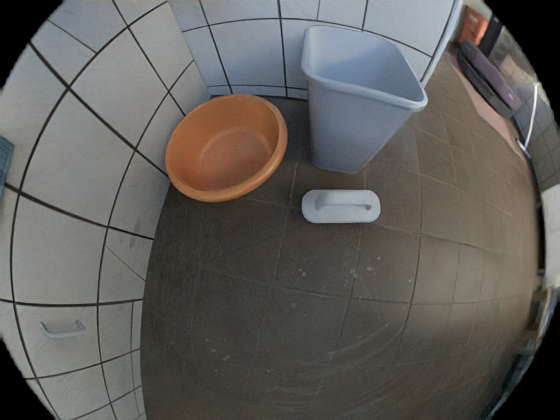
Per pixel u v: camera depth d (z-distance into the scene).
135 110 0.266
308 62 0.211
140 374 0.318
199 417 0.282
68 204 0.172
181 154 0.394
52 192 0.137
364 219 0.345
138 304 0.358
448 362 0.252
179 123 0.372
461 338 0.265
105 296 0.255
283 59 0.352
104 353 0.217
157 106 0.319
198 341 0.347
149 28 0.188
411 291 0.332
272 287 0.369
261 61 0.366
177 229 0.414
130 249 0.333
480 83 0.397
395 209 0.381
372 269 0.356
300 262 0.375
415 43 0.191
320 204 0.333
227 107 0.403
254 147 0.442
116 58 0.166
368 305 0.338
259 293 0.366
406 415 0.220
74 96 0.127
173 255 0.401
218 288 0.375
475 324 0.264
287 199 0.408
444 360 0.258
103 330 0.234
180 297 0.376
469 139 0.407
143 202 0.359
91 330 0.200
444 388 0.219
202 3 0.201
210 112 0.402
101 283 0.248
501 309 0.241
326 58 0.288
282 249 0.384
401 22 0.162
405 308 0.324
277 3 0.205
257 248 0.389
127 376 0.265
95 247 0.237
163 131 0.366
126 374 0.264
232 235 0.400
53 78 0.071
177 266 0.393
